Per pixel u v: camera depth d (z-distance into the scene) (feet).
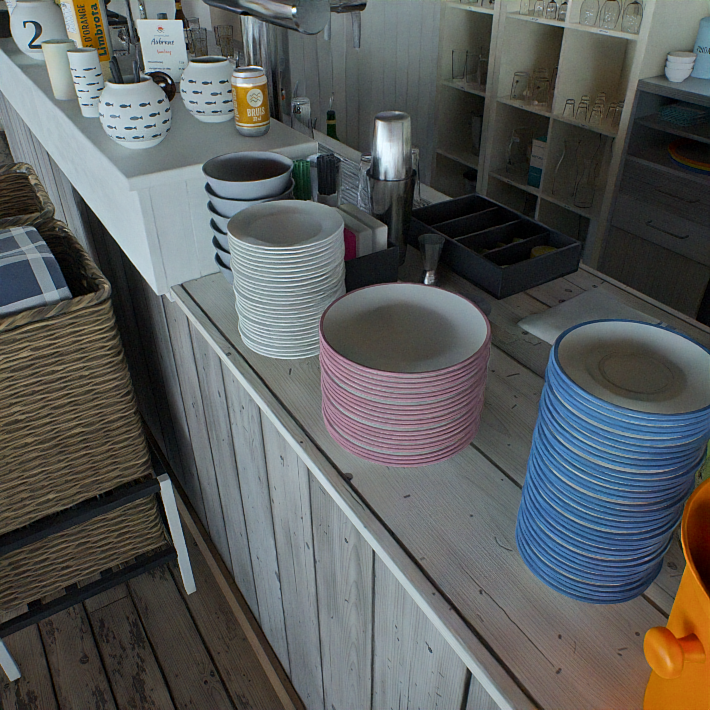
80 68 4.301
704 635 1.468
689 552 1.456
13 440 4.409
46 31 5.875
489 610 2.168
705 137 7.453
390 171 3.769
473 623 2.130
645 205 8.357
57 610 5.204
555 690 1.948
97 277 4.443
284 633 4.608
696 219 7.828
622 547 1.969
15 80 6.669
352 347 2.571
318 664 4.036
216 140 4.043
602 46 9.035
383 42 10.189
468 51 10.937
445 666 2.394
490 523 2.466
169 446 6.461
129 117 3.727
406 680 2.788
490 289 3.837
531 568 2.234
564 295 3.853
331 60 9.870
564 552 2.075
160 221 3.767
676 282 8.320
